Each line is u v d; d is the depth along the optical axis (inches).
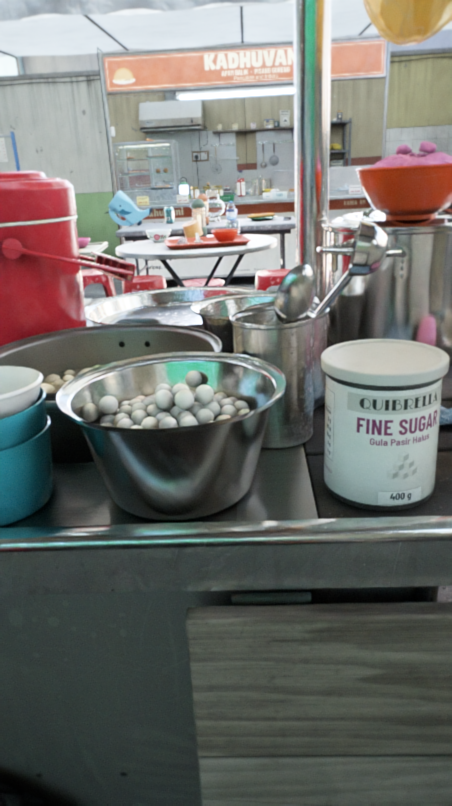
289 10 223.48
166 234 120.42
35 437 18.83
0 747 22.81
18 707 22.04
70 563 17.73
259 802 19.85
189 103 285.56
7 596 20.20
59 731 22.42
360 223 24.15
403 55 286.87
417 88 292.26
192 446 16.86
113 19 223.13
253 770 19.32
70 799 23.75
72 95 297.79
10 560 17.75
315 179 34.10
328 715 18.36
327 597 19.83
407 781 19.29
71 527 18.04
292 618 17.13
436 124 297.76
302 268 20.55
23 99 299.13
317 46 31.72
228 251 102.96
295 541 17.23
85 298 226.69
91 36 252.77
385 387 17.22
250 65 205.61
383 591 19.63
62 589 18.08
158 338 32.77
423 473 18.51
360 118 297.73
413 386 17.23
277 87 209.46
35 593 18.17
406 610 17.18
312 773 19.29
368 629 17.12
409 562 17.37
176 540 17.39
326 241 32.80
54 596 20.14
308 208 34.71
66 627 20.61
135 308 46.34
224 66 205.95
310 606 17.53
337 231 30.87
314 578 17.67
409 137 300.22
